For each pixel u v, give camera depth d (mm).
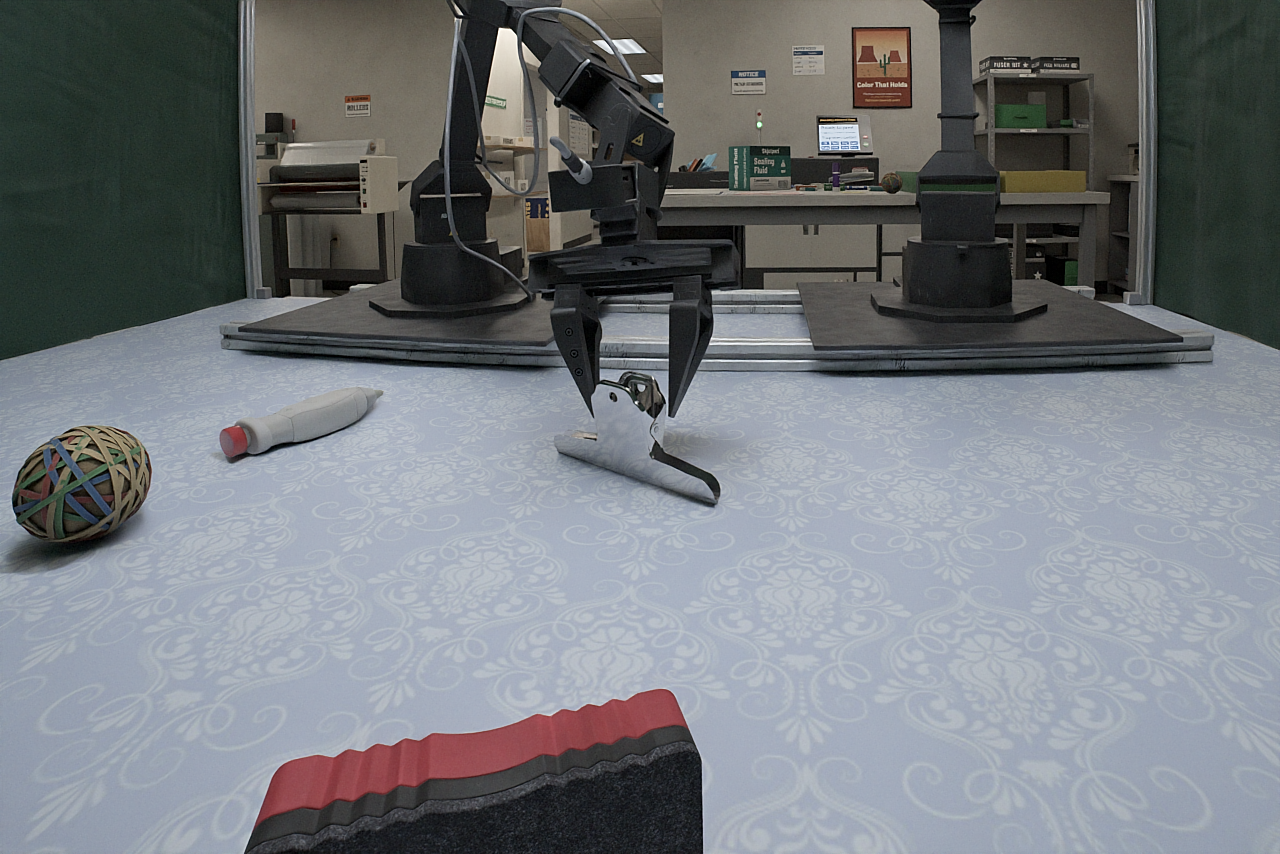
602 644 288
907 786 208
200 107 1009
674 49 5304
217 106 1045
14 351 719
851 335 712
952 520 391
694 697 254
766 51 5236
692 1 5270
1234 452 452
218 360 728
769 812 201
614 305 1023
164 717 233
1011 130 4643
